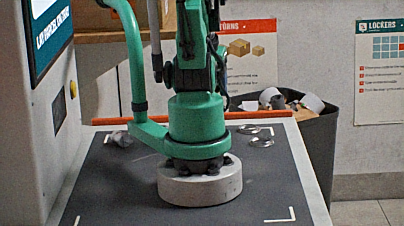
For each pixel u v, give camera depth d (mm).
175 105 1233
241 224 1185
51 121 1293
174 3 2074
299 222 1182
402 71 2963
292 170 1382
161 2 1729
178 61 1213
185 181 1237
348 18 2898
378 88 2985
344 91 2990
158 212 1240
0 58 1118
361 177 3104
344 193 3126
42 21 1221
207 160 1257
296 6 2883
